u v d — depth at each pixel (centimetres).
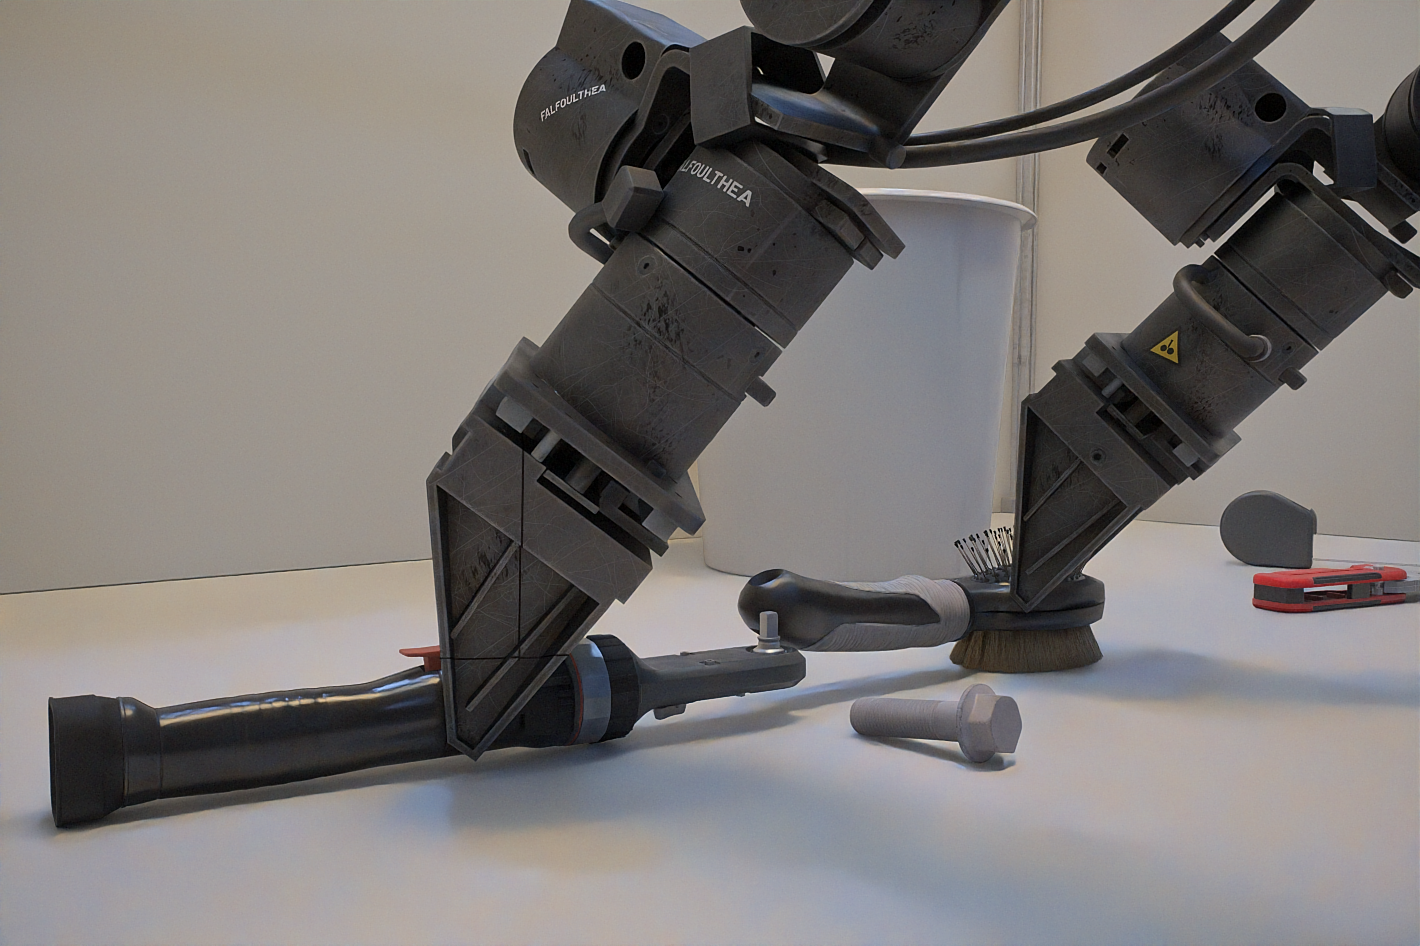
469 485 35.9
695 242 37.2
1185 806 38.0
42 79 77.9
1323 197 51.3
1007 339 91.1
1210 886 31.5
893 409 84.4
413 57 94.9
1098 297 143.0
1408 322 119.1
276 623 68.3
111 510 81.7
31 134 77.6
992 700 41.7
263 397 88.2
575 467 36.5
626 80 40.7
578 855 33.3
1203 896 30.9
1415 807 38.1
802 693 52.6
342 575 87.9
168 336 83.6
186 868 32.1
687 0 112.9
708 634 66.2
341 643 62.7
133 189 81.7
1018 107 147.9
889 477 85.0
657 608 74.7
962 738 41.7
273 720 37.7
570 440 35.6
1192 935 28.6
